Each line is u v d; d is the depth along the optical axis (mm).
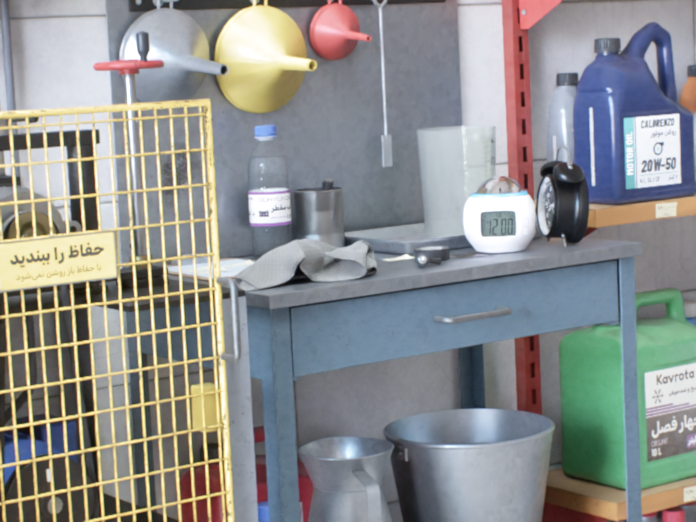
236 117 2873
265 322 2444
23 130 2668
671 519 3177
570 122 3185
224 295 2306
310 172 2965
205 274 2650
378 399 3095
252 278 2501
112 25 2731
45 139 2128
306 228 2871
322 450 2801
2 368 2228
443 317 2585
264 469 2812
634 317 2842
